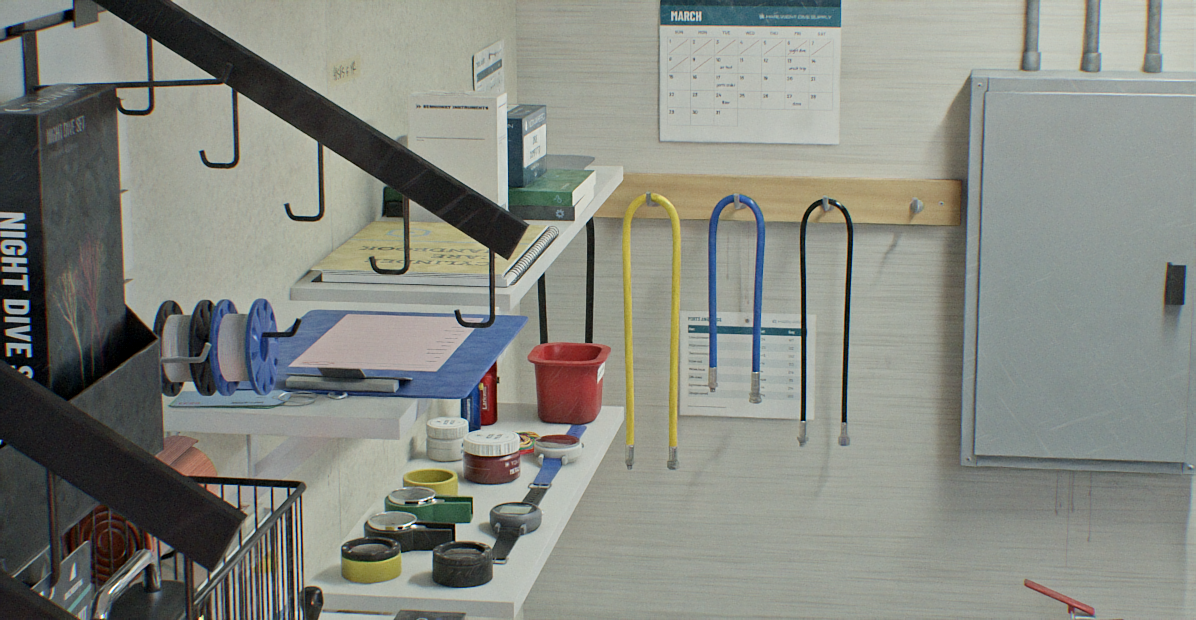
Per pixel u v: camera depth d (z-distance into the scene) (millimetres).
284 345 2357
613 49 3830
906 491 3914
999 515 3899
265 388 2032
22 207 1640
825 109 3796
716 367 3852
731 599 4000
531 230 2854
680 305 3904
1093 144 3645
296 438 2489
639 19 3813
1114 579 3893
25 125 1627
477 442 3083
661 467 3969
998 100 3653
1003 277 3710
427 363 2282
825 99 3792
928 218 3792
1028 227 3687
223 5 2367
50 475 1210
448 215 1934
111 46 2013
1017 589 3921
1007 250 3700
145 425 1790
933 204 3786
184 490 1196
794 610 3987
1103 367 3717
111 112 1759
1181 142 3625
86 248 1720
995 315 3725
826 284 3860
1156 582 3883
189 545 1202
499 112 2900
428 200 1934
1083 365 3721
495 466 3081
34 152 1630
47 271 1649
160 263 2208
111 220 1767
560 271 3922
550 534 2894
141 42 2140
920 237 3820
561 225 2959
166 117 2212
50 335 1659
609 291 3917
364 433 2115
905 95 3775
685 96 3825
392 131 3060
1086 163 3653
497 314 2523
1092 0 3681
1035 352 3728
